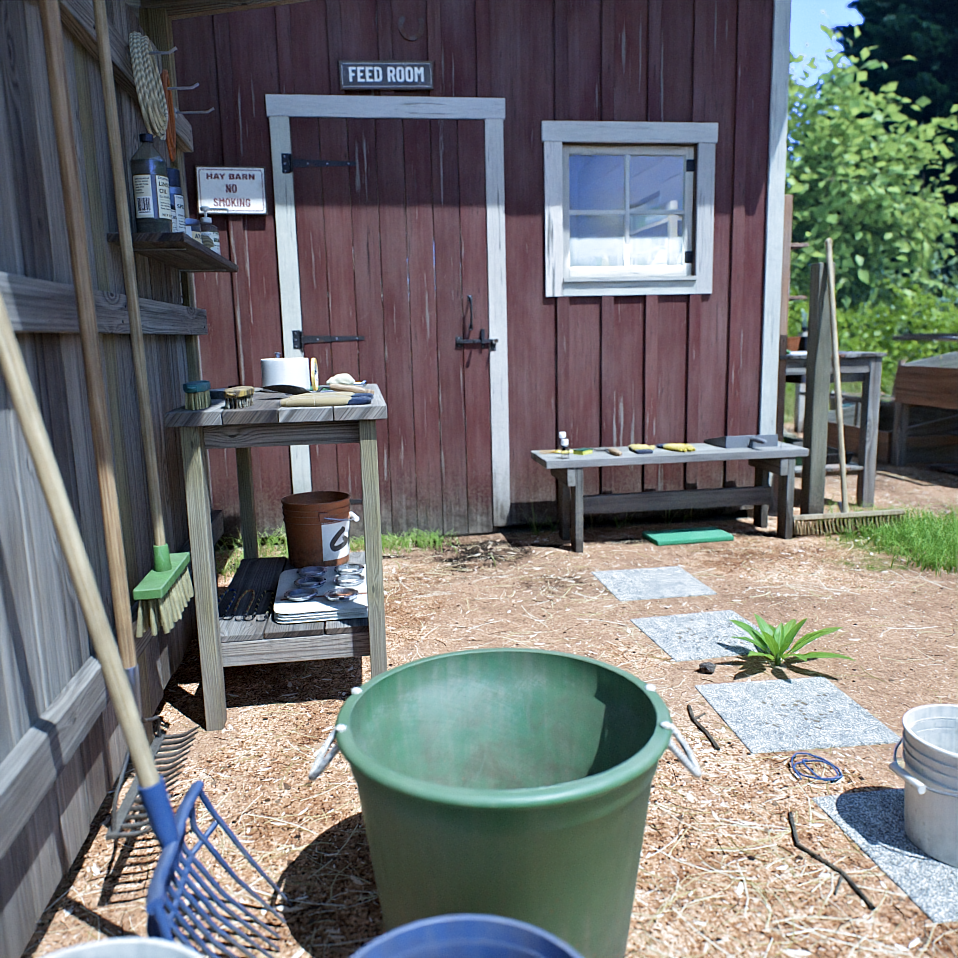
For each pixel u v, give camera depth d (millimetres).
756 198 4229
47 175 1582
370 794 1228
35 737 1340
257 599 2556
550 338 4195
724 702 2300
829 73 11997
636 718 1457
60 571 1554
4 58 1408
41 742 1326
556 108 3994
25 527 1400
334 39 3798
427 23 3845
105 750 1765
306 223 3913
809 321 4306
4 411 1339
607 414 4287
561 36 3941
